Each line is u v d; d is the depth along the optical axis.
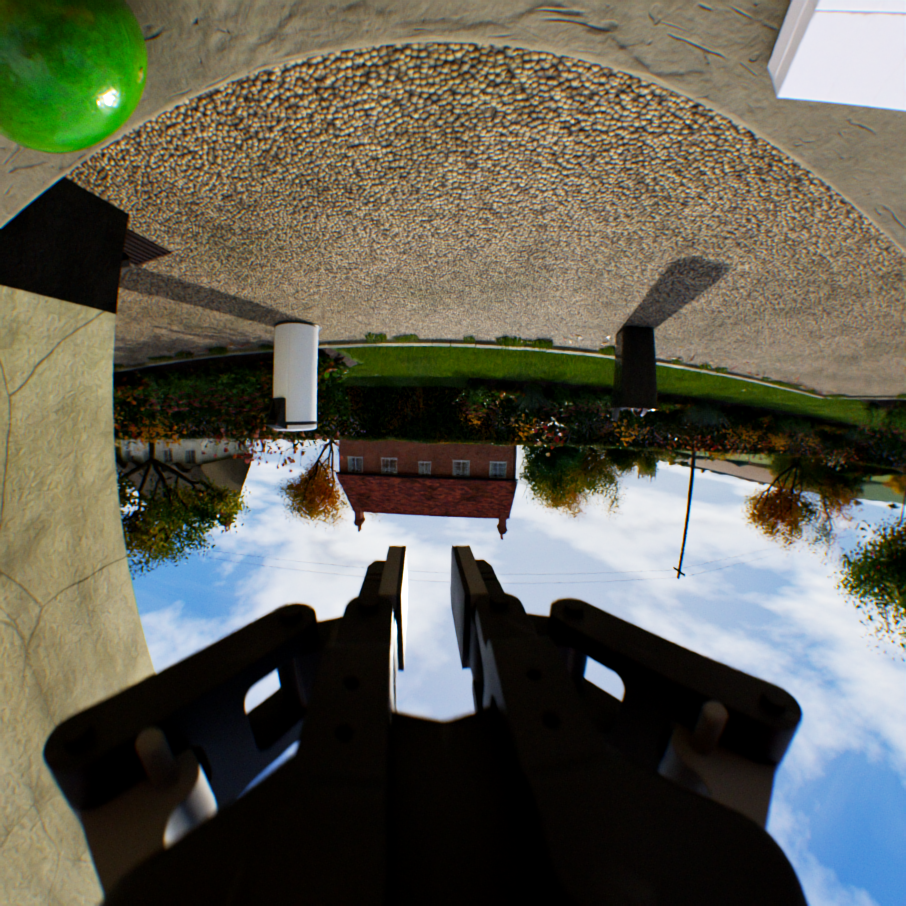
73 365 0.531
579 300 1.625
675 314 1.570
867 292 0.635
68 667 0.457
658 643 0.056
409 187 0.804
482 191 0.817
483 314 2.030
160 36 0.053
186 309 1.542
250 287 1.412
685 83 0.080
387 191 0.818
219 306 1.600
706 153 0.487
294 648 0.059
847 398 2.475
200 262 1.056
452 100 0.505
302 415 2.170
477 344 2.804
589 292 1.495
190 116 0.412
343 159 0.667
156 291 1.207
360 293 1.656
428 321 2.229
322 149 0.620
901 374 1.174
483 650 0.062
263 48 0.076
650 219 0.809
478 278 1.463
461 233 1.062
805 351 1.532
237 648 0.052
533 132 0.575
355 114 0.528
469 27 0.079
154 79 0.068
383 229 1.030
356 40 0.082
